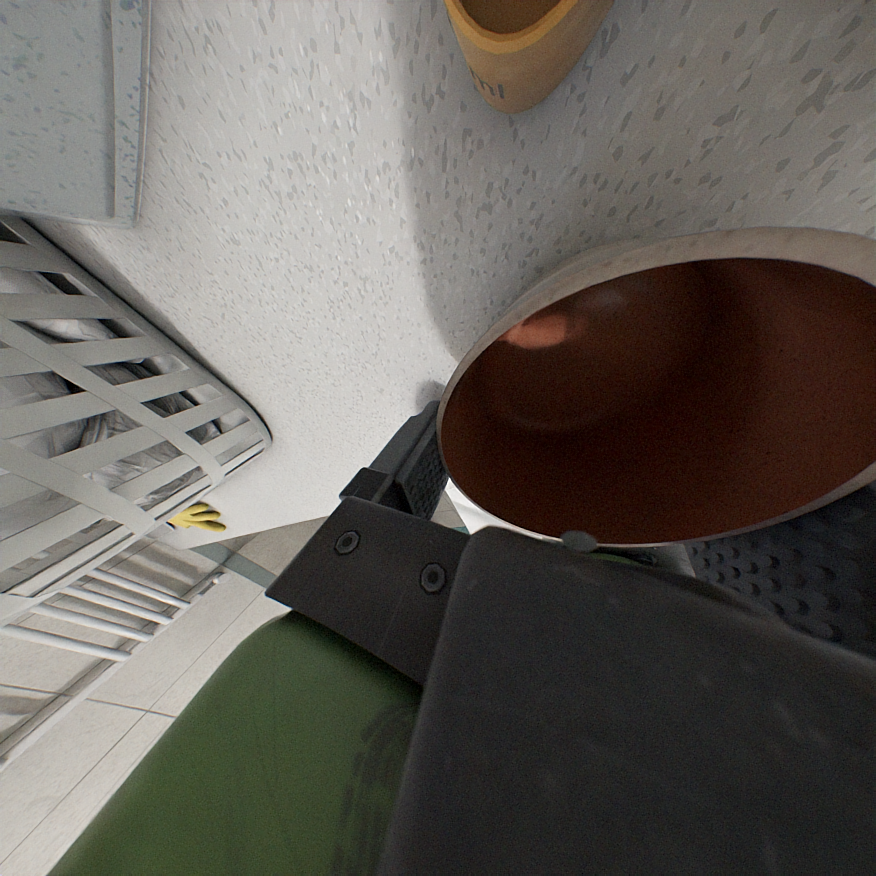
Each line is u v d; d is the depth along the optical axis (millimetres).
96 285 197
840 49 72
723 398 77
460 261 109
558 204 92
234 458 230
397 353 146
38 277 198
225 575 1168
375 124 98
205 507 517
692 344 96
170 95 119
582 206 91
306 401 207
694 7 73
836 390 52
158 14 108
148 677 1096
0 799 923
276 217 128
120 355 190
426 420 77
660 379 107
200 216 143
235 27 101
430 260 113
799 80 74
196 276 168
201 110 118
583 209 91
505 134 89
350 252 124
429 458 72
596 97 81
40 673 972
